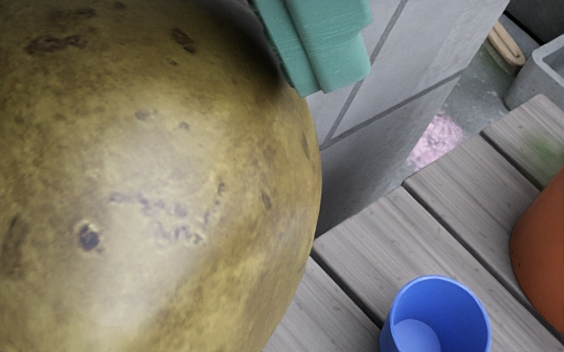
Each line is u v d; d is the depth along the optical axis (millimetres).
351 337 483
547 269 527
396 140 748
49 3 119
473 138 630
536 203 555
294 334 472
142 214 109
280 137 127
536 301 539
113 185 108
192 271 112
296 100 138
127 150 110
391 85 633
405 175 1551
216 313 117
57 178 108
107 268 107
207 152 115
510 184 611
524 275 546
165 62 117
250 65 129
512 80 1851
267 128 124
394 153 774
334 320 487
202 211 113
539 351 522
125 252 108
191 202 112
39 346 106
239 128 119
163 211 110
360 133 663
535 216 546
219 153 116
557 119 681
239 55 128
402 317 485
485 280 544
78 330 106
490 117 1742
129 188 109
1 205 107
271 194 123
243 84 124
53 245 106
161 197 110
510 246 568
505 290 545
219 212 115
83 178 108
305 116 139
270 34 109
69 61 113
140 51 116
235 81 123
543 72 1685
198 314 114
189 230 112
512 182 614
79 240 107
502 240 573
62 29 116
